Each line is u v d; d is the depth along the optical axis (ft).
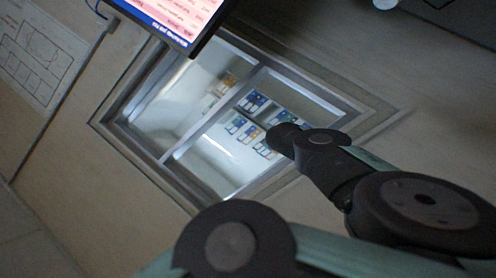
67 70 2.723
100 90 2.574
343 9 1.570
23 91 3.128
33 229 3.254
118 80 2.371
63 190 3.086
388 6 0.724
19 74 3.119
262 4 1.773
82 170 2.877
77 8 2.550
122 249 2.774
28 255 2.938
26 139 3.275
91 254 3.026
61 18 2.672
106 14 2.269
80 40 2.578
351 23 1.562
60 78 2.788
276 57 1.725
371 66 1.549
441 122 1.443
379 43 1.515
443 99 1.425
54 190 3.167
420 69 1.450
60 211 3.176
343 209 0.183
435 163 1.481
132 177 2.554
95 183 2.812
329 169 0.202
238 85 2.001
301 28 1.688
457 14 1.151
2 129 3.493
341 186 0.184
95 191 2.831
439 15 1.222
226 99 2.062
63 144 2.959
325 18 1.619
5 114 3.406
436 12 1.216
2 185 3.560
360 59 1.569
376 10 1.499
